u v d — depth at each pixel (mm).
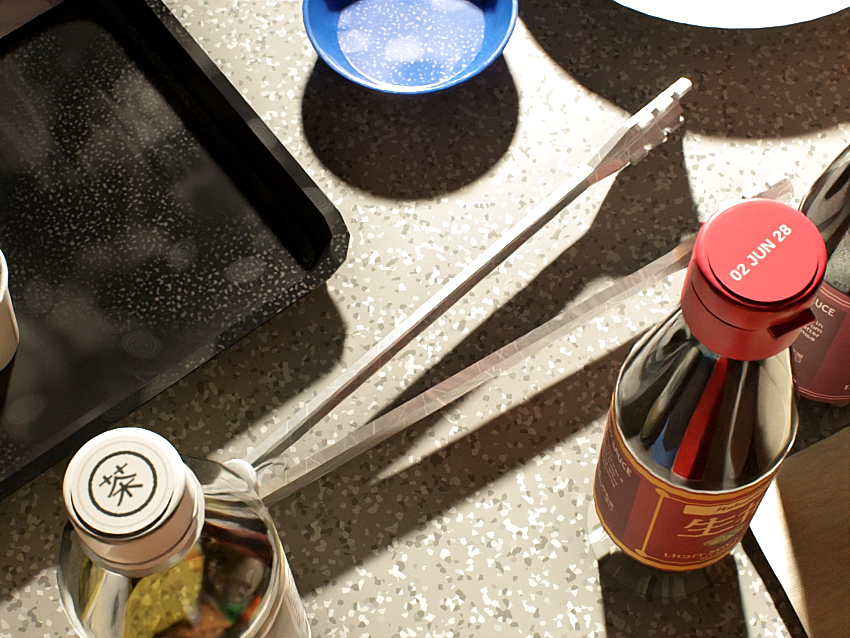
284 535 547
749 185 607
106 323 584
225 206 606
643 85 630
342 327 584
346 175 614
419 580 539
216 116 619
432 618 532
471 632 530
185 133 622
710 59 635
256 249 597
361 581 539
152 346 579
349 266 596
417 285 591
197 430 566
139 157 617
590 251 596
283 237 599
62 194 610
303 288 571
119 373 574
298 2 654
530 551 542
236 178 611
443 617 532
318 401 547
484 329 582
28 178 614
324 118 627
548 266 593
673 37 640
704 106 624
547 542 544
